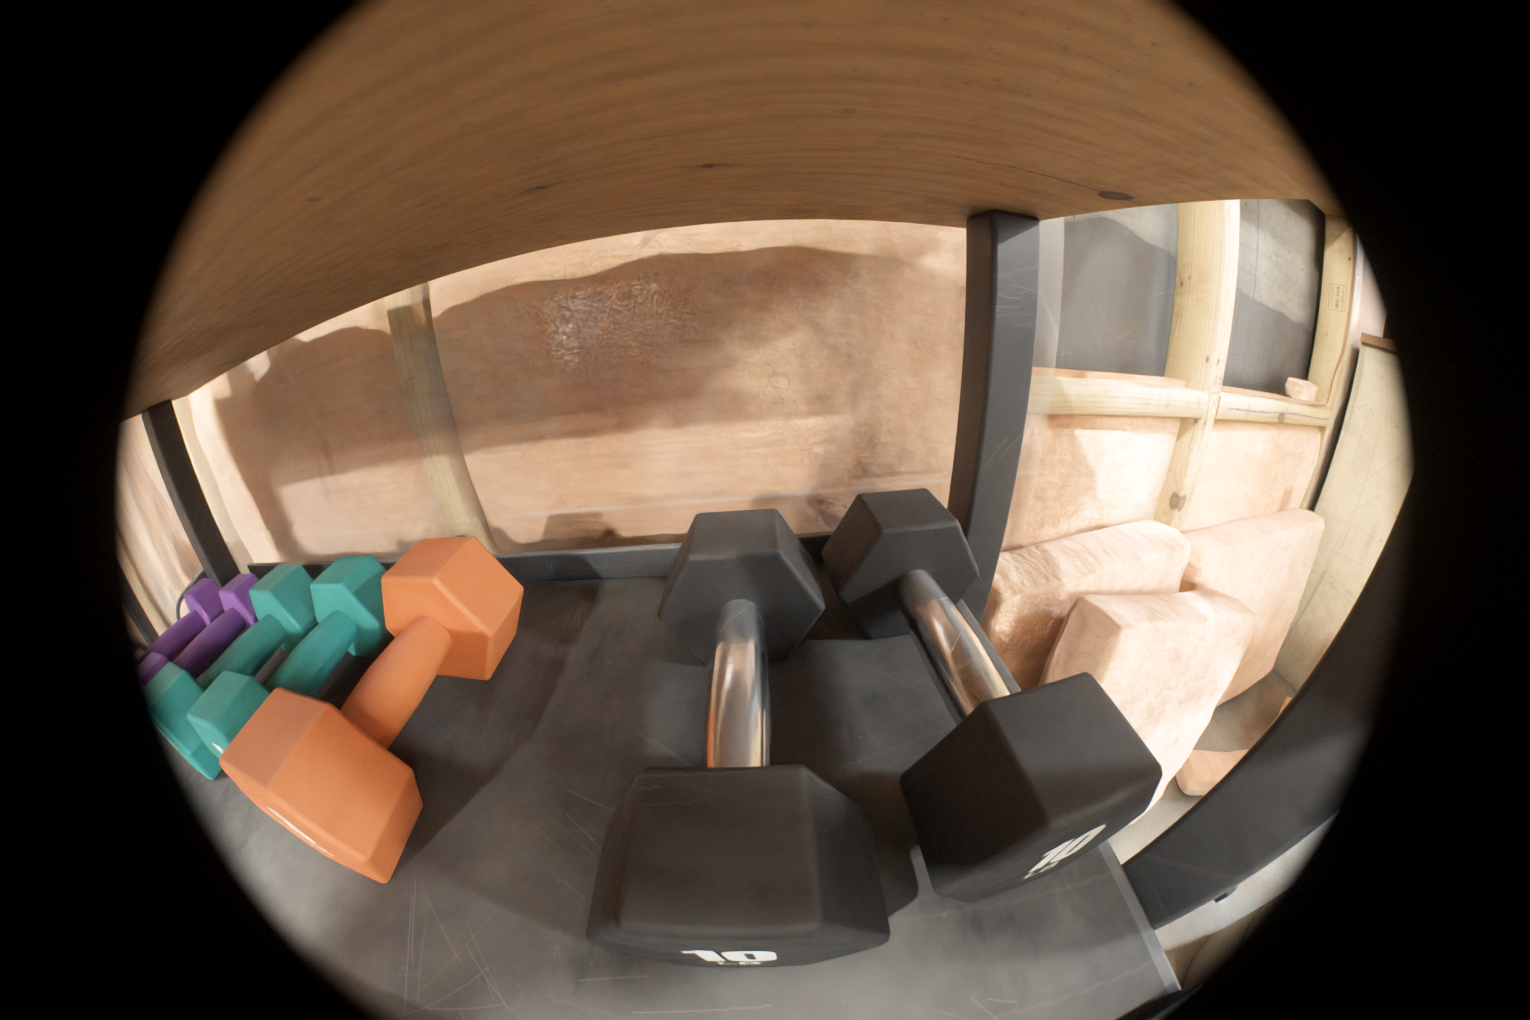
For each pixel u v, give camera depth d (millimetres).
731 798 111
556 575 369
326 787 103
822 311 357
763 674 201
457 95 59
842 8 51
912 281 351
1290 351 469
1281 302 432
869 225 320
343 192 79
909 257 338
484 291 316
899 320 368
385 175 82
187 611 456
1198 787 412
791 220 312
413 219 130
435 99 57
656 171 152
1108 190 133
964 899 117
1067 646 372
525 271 314
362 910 101
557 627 313
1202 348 389
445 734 213
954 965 104
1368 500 351
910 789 143
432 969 89
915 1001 94
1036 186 154
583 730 227
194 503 261
